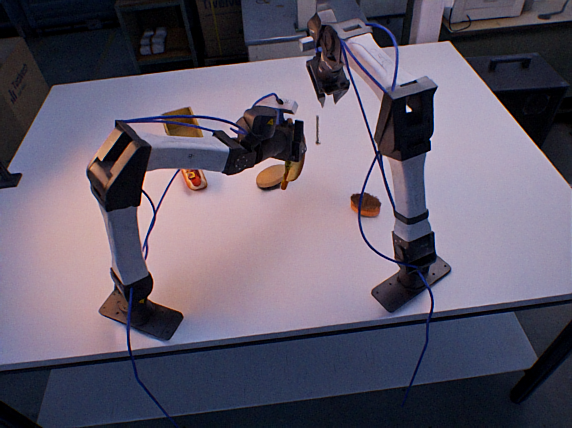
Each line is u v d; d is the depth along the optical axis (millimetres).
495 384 1589
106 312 982
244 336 930
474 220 1114
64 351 931
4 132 2114
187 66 3503
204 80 1718
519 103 1863
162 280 1047
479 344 1462
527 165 1246
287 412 1572
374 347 1481
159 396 1411
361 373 1421
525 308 995
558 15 2015
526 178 1209
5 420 1173
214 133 890
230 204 1215
